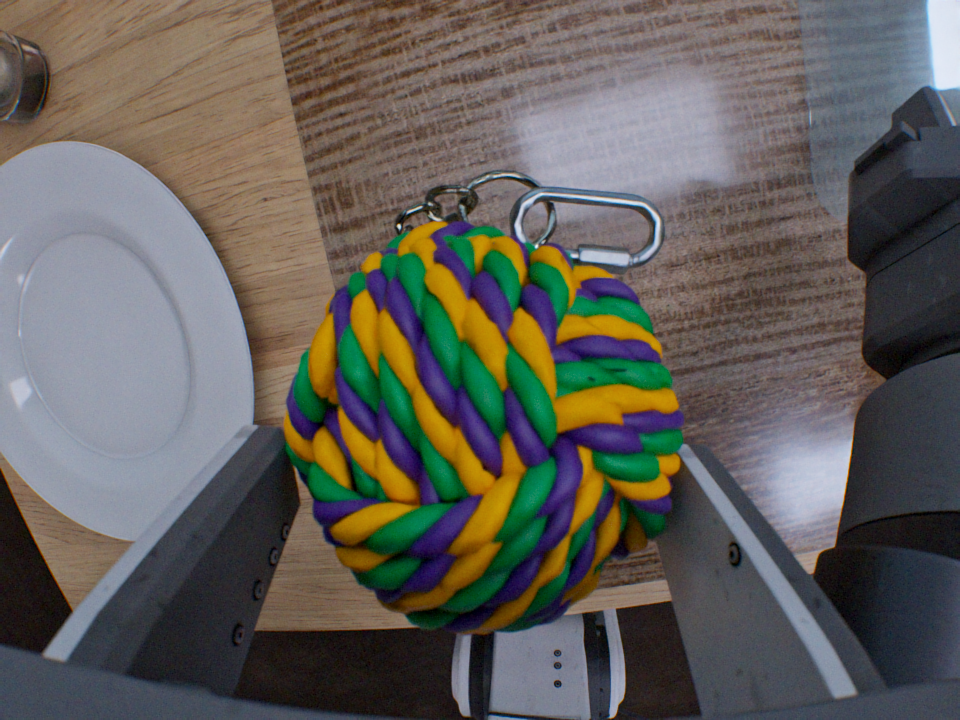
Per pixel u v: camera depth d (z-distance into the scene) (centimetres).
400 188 25.6
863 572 7.3
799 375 26.1
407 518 6.5
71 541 35.8
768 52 21.8
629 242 25.2
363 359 7.1
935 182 11.6
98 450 31.8
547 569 6.9
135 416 30.6
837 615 5.1
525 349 6.4
